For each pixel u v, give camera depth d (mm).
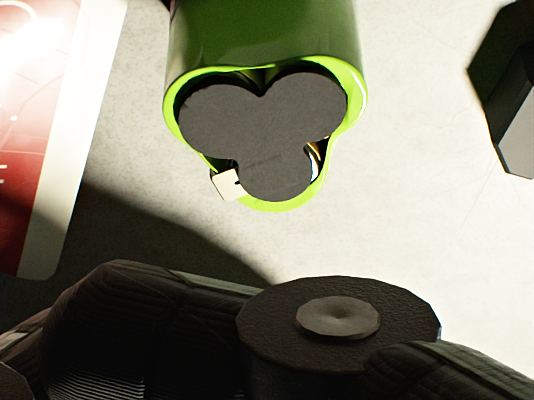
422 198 333
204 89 251
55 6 270
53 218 318
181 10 273
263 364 113
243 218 339
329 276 128
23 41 273
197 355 120
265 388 114
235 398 118
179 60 257
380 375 109
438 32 296
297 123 257
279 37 255
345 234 343
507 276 353
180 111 255
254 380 116
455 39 297
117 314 126
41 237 322
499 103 300
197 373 120
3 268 331
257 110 255
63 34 275
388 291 125
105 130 319
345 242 345
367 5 291
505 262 349
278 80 249
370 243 345
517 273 352
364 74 255
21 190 307
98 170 328
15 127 290
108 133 319
